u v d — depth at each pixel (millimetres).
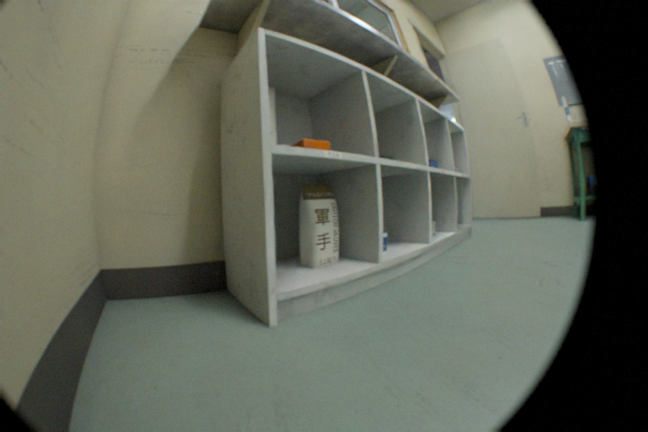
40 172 231
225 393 263
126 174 625
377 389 238
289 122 878
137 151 641
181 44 701
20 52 117
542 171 1205
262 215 498
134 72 631
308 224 691
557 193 1025
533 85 1105
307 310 551
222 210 753
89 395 190
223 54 772
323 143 630
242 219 600
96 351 311
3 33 73
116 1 420
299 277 603
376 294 606
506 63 1290
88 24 294
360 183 718
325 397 244
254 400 249
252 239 548
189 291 689
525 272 418
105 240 587
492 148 1707
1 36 72
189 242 703
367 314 493
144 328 444
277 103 859
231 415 216
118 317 476
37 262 205
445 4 1655
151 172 660
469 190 1164
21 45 113
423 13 1985
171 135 689
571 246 367
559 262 334
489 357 198
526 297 295
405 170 814
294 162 622
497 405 96
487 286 451
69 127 337
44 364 140
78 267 378
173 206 686
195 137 724
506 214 1583
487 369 175
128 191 626
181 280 680
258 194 513
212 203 741
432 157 1107
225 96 720
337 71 696
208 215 734
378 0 1416
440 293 512
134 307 552
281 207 846
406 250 775
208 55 747
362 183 710
